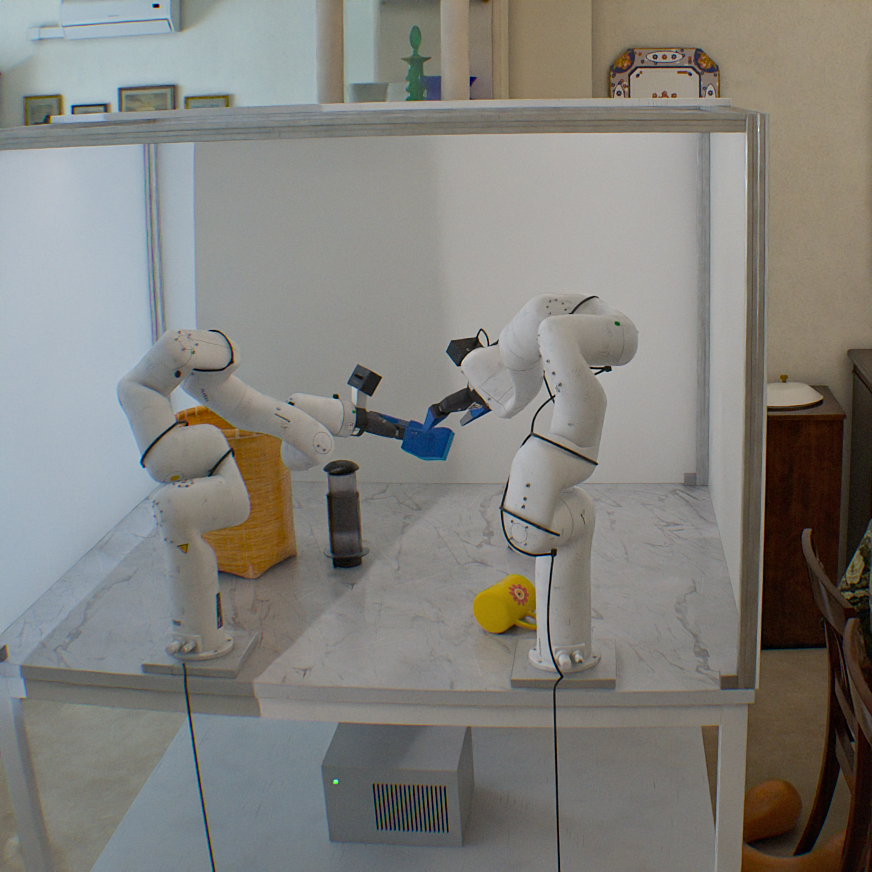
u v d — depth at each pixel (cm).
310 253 338.4
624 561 289.5
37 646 233.9
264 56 844.8
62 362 277.1
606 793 314.5
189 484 229.2
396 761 288.8
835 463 446.7
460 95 339.2
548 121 210.8
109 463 304.4
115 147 310.2
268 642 242.8
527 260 338.6
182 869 271.3
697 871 278.2
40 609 252.1
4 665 225.1
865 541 360.8
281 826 293.9
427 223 337.2
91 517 291.0
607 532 308.8
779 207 479.1
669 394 343.7
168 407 238.1
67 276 280.5
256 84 847.5
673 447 345.8
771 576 453.0
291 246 338.1
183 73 846.5
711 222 329.2
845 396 489.3
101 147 300.7
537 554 220.9
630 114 210.0
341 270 339.1
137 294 327.3
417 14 420.5
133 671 226.3
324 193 336.1
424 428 276.0
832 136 475.0
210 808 299.8
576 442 222.3
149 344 336.2
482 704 225.2
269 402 259.6
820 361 487.4
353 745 295.7
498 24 423.0
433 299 340.1
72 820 328.0
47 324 269.0
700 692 224.7
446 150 334.4
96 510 294.4
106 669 226.3
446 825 287.5
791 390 457.0
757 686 224.6
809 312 484.7
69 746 370.9
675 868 279.7
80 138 211.1
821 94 472.8
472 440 345.7
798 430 445.1
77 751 368.2
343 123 210.2
